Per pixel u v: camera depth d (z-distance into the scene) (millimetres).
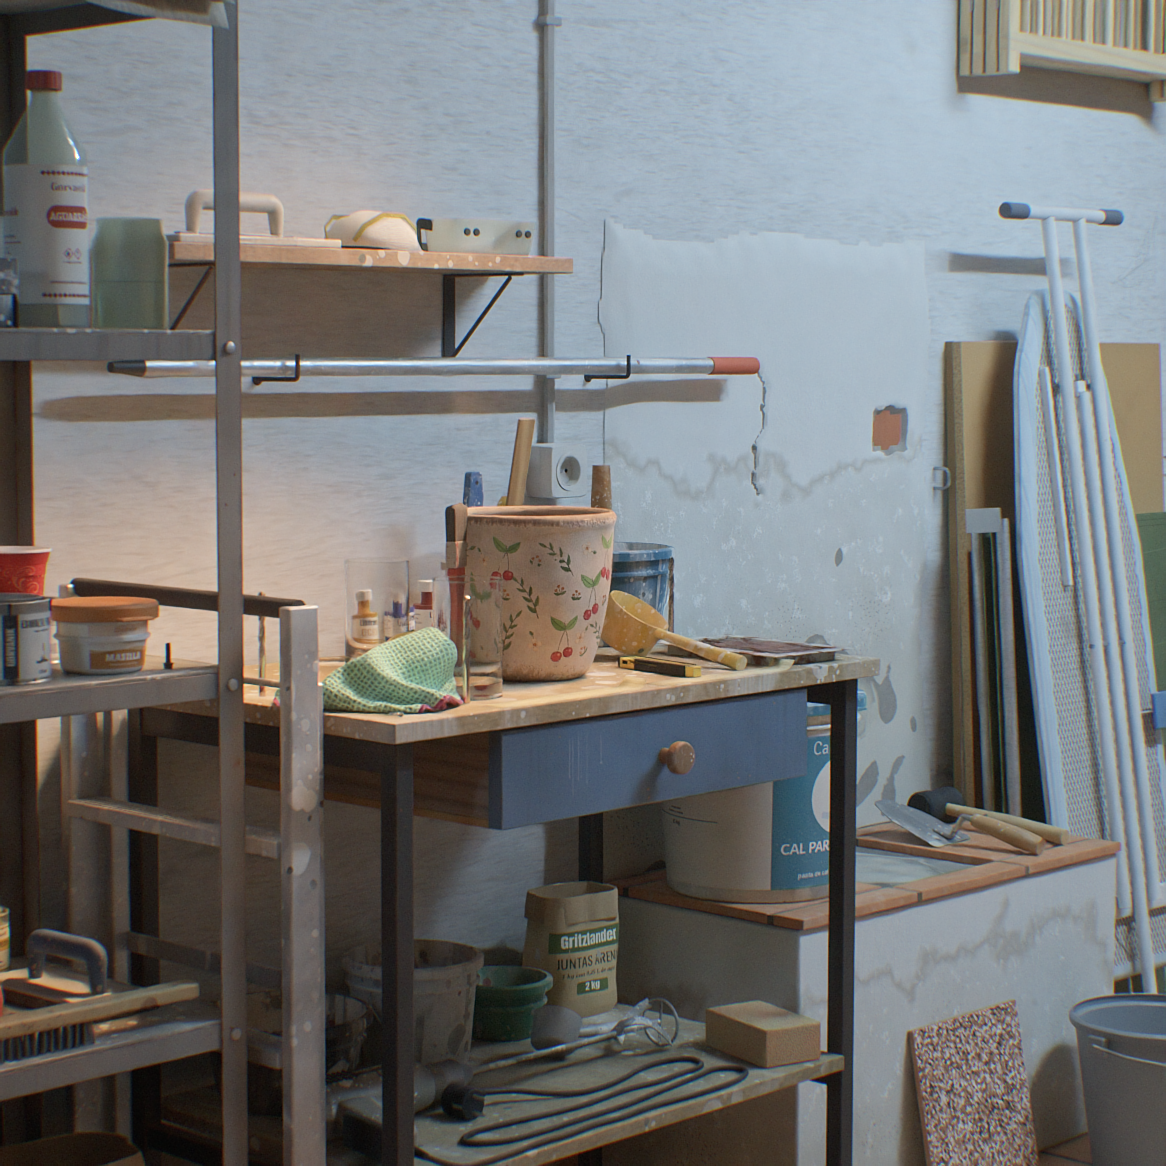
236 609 2667
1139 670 4344
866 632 4099
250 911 3249
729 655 3161
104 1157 2791
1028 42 4166
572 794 2906
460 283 3443
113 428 3056
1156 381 4620
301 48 3225
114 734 2969
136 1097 3077
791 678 3164
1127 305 4611
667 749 3006
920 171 4152
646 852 3757
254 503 3215
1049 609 4172
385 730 2709
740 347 3839
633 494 3691
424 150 3383
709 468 3805
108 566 3063
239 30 3154
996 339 4329
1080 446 4279
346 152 3288
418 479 3410
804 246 3941
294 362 3164
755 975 3511
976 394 4228
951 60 4193
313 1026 2730
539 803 2869
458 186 3430
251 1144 2976
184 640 3150
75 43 2986
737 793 3525
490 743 2833
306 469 3272
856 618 4079
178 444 3126
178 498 3130
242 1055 2708
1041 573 4165
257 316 3201
